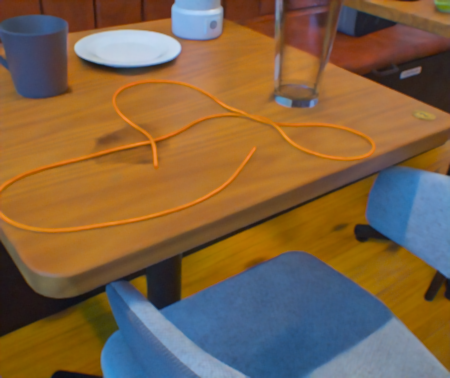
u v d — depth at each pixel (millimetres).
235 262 1615
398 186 756
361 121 730
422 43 1857
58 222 512
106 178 580
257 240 1708
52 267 459
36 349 1312
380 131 708
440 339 1401
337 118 735
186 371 419
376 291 1540
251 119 719
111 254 477
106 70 840
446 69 2046
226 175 597
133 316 493
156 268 941
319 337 783
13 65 716
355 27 1831
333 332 792
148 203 545
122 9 1690
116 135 662
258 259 1632
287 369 733
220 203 551
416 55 1838
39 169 583
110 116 706
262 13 2039
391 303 1502
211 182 584
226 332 782
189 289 1510
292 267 908
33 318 1372
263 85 820
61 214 523
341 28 1877
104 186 567
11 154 613
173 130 682
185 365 423
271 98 780
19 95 747
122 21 1709
